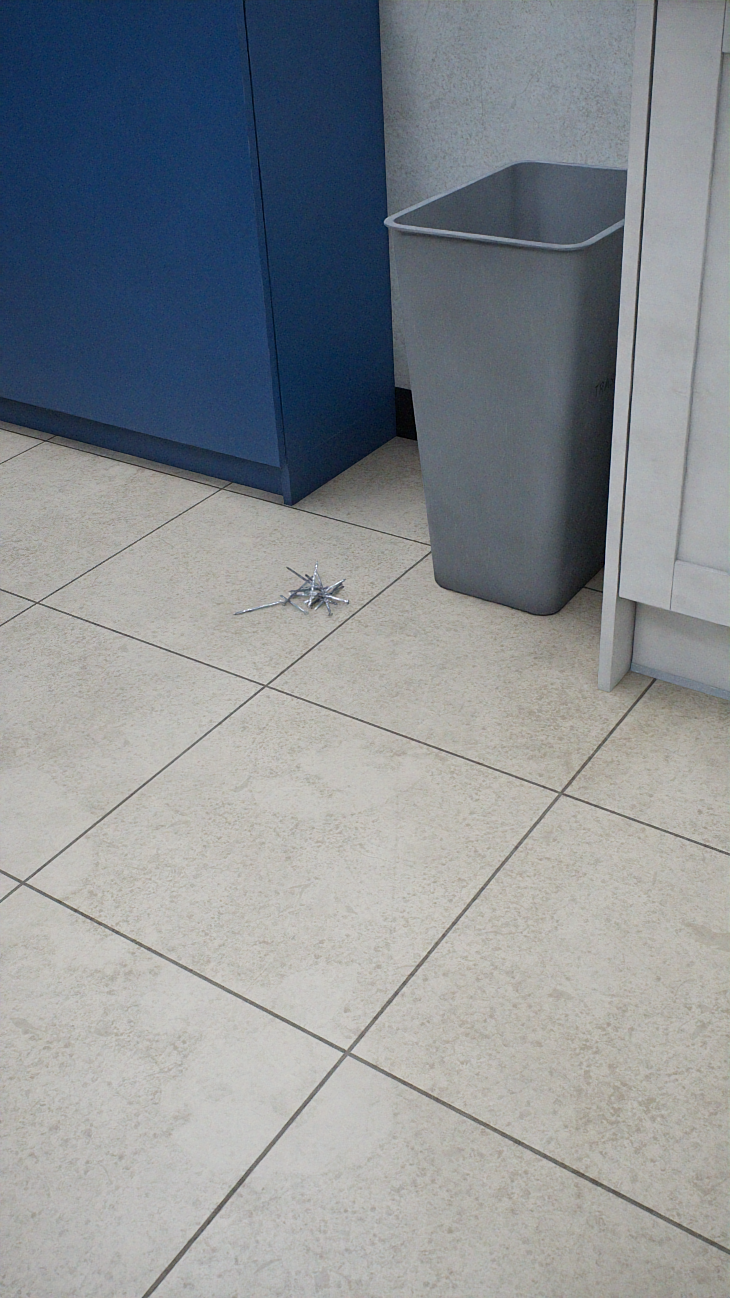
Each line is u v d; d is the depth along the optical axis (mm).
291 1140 1161
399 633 1869
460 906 1397
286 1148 1154
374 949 1351
